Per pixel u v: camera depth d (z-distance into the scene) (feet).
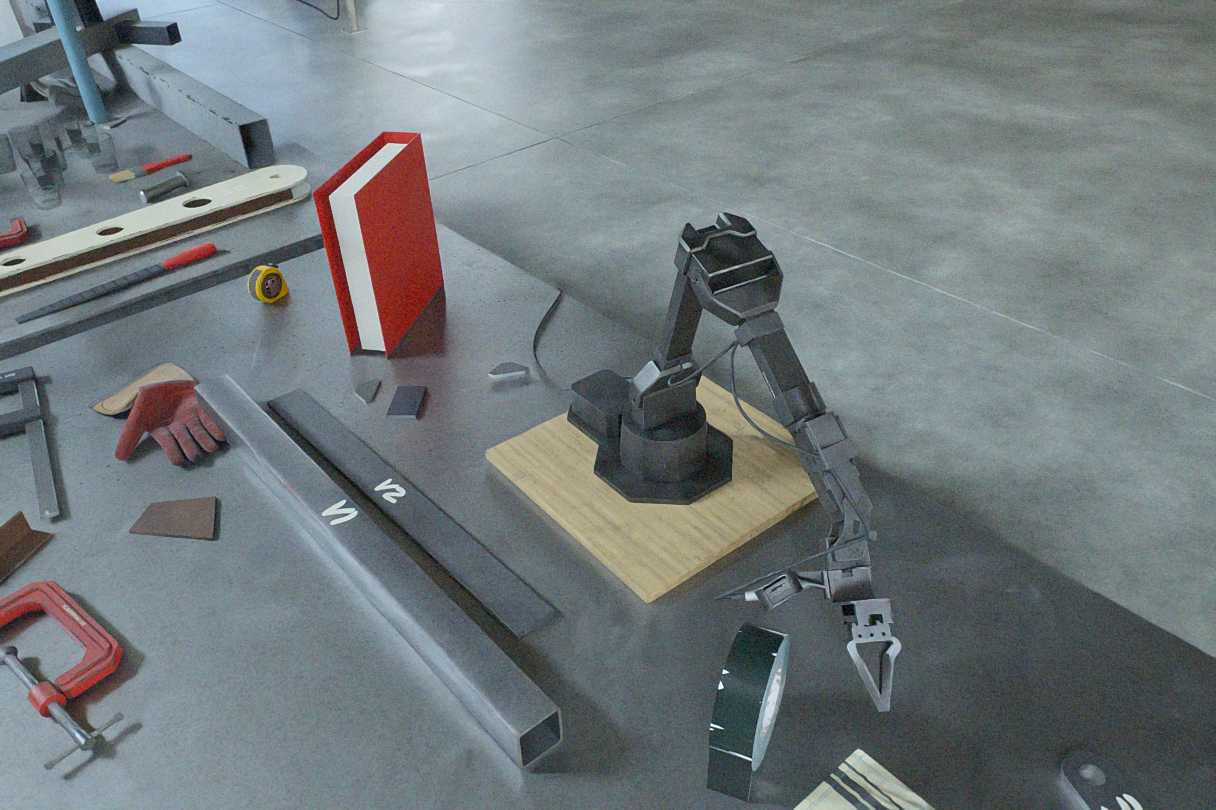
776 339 3.588
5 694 3.838
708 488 4.545
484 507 4.627
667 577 4.129
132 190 8.024
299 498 4.435
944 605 4.015
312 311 6.249
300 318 6.181
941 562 4.215
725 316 3.608
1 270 6.566
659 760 3.475
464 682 3.564
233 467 4.956
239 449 4.940
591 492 4.600
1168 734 3.485
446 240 7.027
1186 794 3.296
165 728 3.675
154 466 4.990
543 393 5.387
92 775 3.523
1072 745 3.462
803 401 3.511
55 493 4.786
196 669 3.899
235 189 7.570
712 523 4.391
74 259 6.796
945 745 3.481
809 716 3.601
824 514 4.492
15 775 3.538
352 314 5.749
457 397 5.389
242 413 5.001
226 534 4.545
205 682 3.843
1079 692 3.643
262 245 7.077
